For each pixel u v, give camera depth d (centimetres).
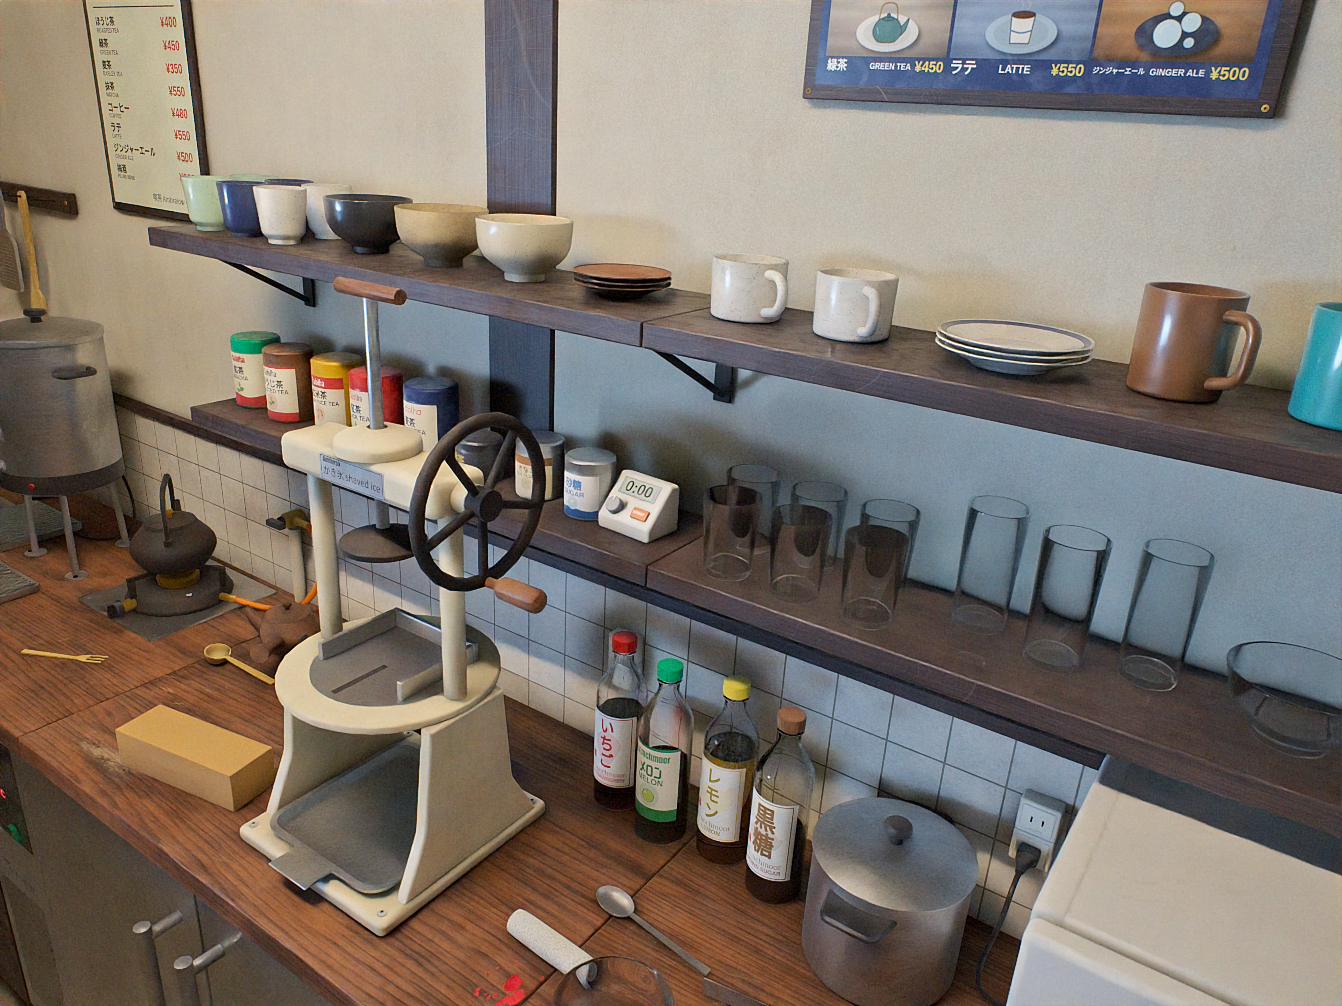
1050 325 99.3
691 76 114.4
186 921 133.6
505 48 127.9
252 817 132.9
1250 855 85.6
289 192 137.3
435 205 133.1
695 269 121.3
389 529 116.5
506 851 129.5
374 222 131.7
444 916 118.5
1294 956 75.1
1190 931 76.9
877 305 92.6
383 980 109.4
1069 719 90.5
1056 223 96.4
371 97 144.9
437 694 118.1
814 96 105.5
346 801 133.5
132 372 207.1
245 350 160.3
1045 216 96.8
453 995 108.1
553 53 124.0
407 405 140.2
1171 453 76.6
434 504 104.8
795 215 111.8
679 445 130.2
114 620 179.4
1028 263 98.9
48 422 182.5
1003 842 117.6
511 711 159.6
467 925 117.4
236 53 159.6
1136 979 72.5
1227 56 83.9
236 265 152.7
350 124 149.0
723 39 110.9
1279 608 94.5
